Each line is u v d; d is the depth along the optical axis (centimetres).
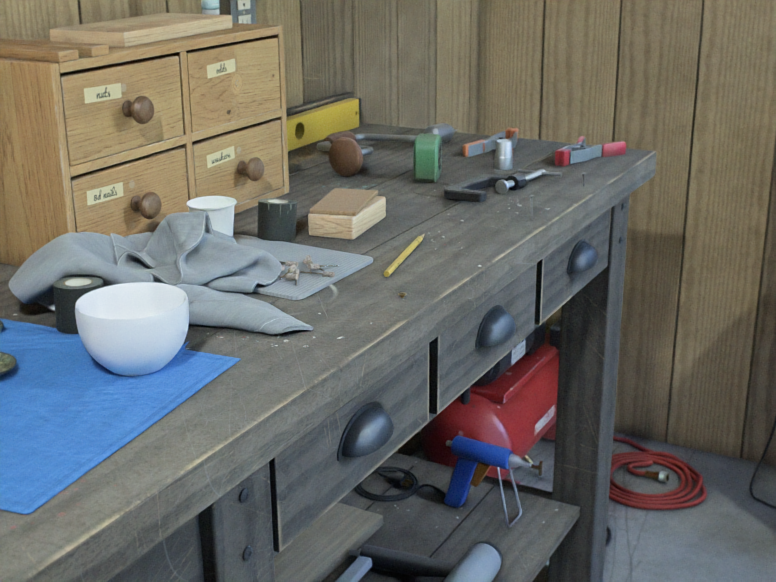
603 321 193.2
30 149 125.7
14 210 130.1
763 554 232.6
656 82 255.4
